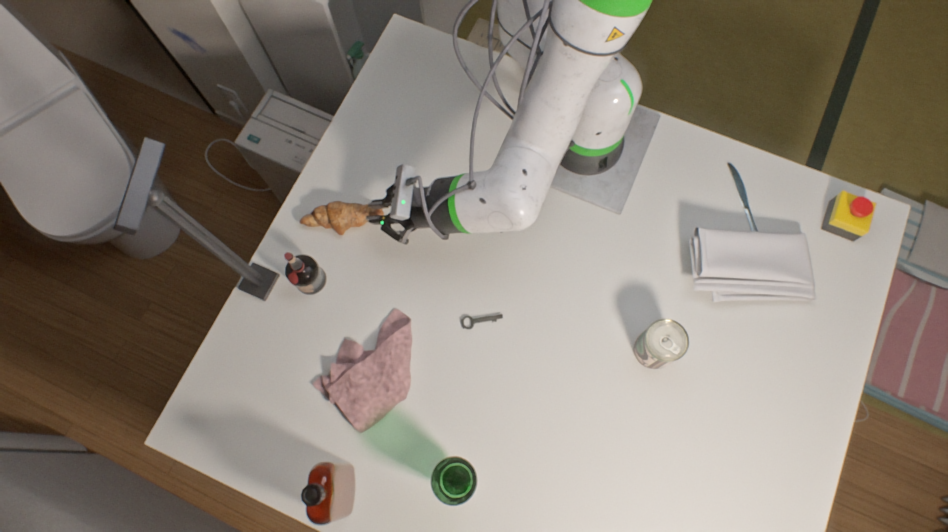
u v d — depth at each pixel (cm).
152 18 183.6
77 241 180.9
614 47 85.0
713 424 114.9
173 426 115.6
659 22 250.5
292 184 192.7
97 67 246.5
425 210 103.1
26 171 182.0
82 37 250.8
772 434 114.3
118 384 209.5
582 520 110.2
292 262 109.9
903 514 195.4
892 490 197.5
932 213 212.4
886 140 234.0
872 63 244.0
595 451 113.7
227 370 118.6
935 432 202.6
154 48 248.9
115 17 253.5
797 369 117.7
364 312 121.7
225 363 119.0
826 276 123.1
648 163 130.7
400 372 115.1
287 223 127.4
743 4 252.7
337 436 114.8
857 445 201.6
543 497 111.4
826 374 117.4
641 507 110.8
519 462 113.2
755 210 127.3
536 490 111.8
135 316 216.4
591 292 122.5
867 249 124.7
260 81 191.0
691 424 114.9
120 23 252.6
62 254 223.4
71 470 162.3
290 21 162.4
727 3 252.9
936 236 208.9
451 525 110.2
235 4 166.3
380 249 125.6
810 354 118.5
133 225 78.6
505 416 115.6
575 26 82.3
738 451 113.4
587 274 123.6
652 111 134.3
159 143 82.0
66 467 162.7
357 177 130.3
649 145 131.9
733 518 110.1
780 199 128.0
